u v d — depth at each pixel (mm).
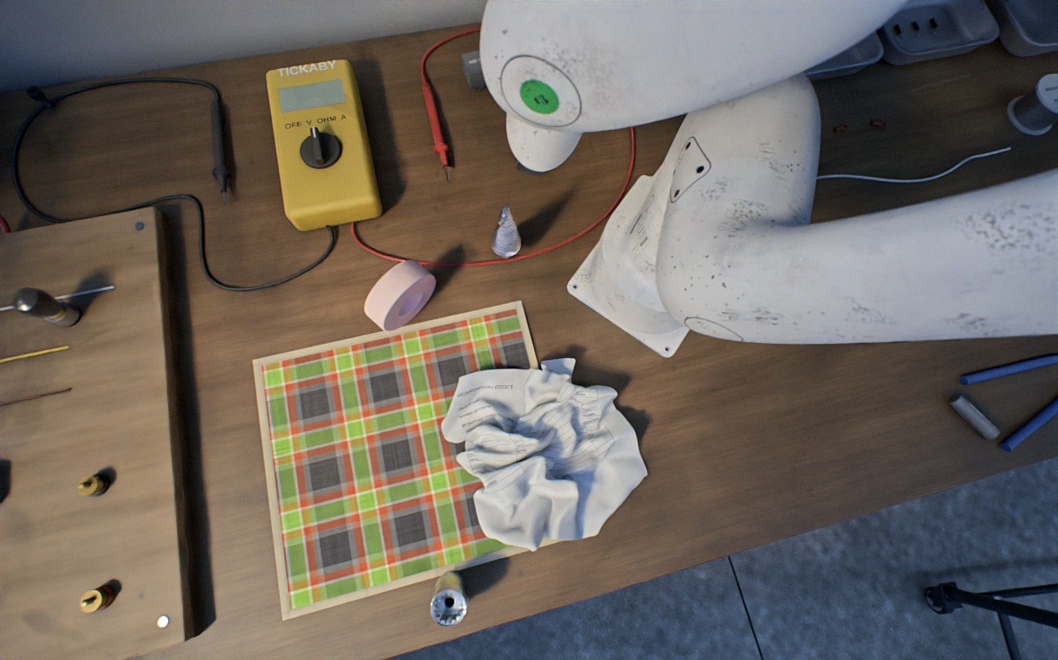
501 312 534
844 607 1321
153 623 421
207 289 525
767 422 523
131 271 501
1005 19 656
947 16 675
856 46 644
